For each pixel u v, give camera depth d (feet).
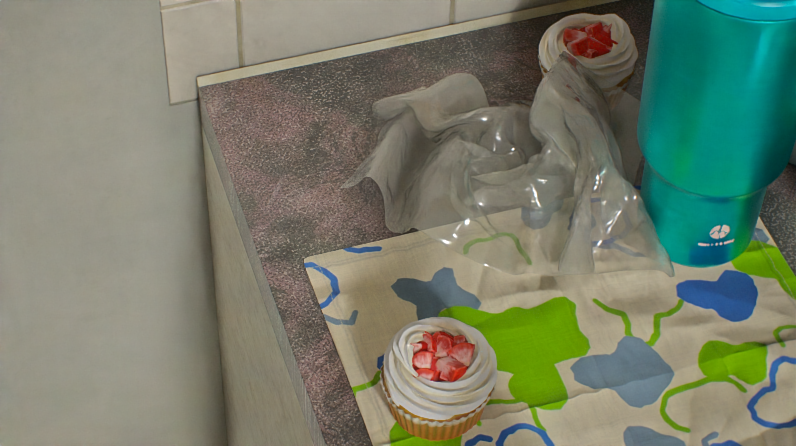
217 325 4.699
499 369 3.513
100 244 4.325
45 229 4.226
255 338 4.025
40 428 4.788
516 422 3.431
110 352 4.643
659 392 3.485
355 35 4.075
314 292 3.631
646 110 3.445
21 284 4.342
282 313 3.594
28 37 3.777
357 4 4.006
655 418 3.445
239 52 4.007
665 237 3.638
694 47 3.201
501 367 3.516
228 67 4.025
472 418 3.374
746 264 3.702
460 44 4.115
